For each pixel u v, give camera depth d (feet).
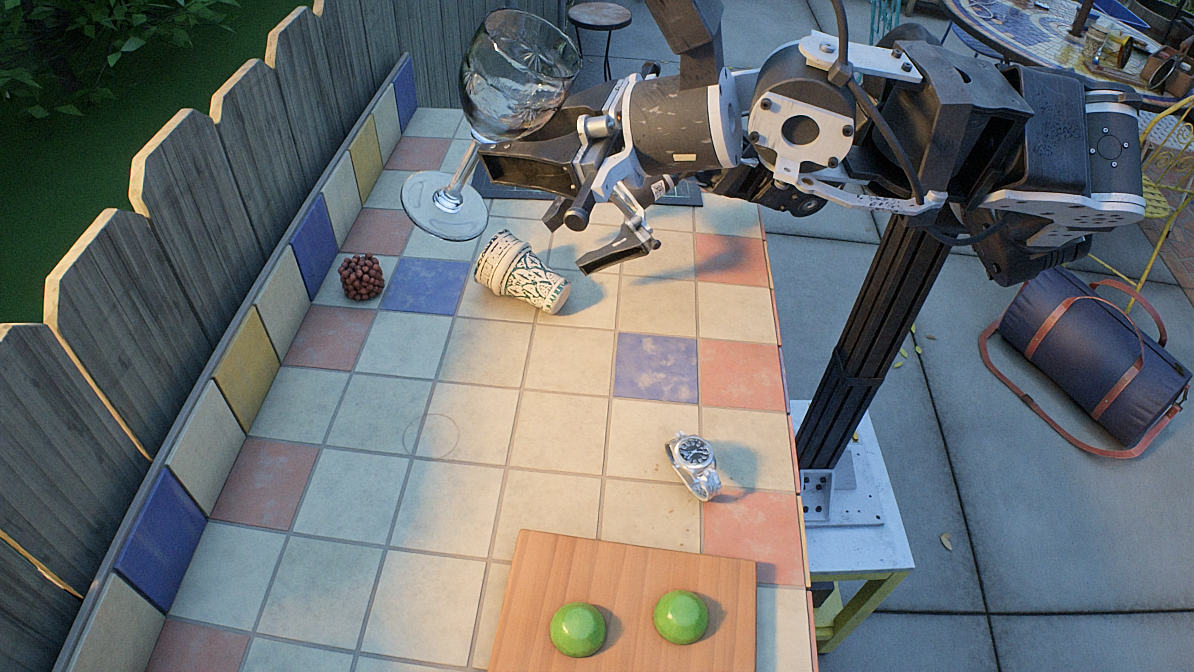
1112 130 1.158
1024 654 4.638
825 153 1.117
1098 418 5.959
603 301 2.896
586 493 2.271
